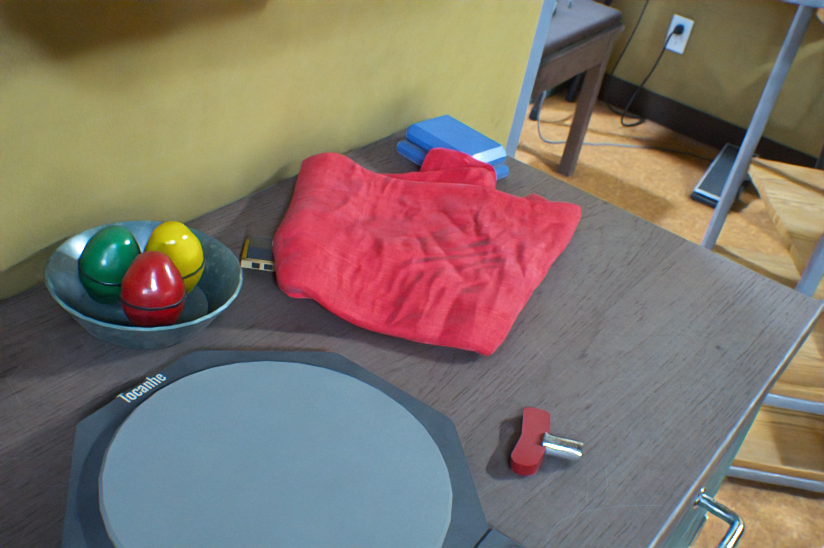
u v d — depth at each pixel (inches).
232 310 25.29
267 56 28.18
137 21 23.58
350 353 24.63
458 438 21.51
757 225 109.91
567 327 27.24
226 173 29.19
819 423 76.72
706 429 24.49
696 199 112.00
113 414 20.34
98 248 23.17
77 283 24.37
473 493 20.18
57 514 18.90
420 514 19.14
